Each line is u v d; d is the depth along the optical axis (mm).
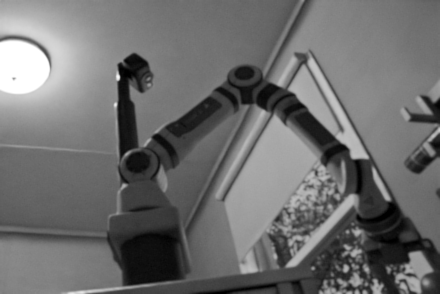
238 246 2237
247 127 2335
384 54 1401
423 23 1252
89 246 3128
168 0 1936
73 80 2243
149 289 488
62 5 1945
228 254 2409
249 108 2333
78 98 2328
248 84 904
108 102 2351
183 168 2739
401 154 1284
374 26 1461
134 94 2314
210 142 2577
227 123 2470
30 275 2918
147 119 2443
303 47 1883
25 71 2052
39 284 2883
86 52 2123
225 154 2586
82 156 2651
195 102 2358
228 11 1979
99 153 2628
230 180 2361
